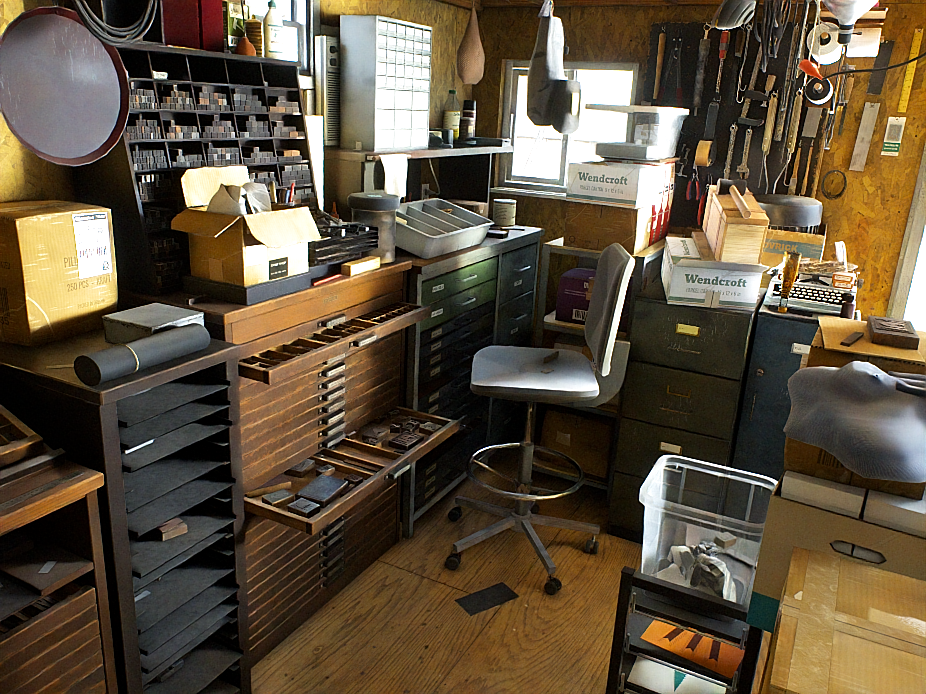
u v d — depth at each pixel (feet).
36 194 6.475
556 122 7.295
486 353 9.560
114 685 5.619
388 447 8.220
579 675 7.610
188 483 6.242
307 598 8.125
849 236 10.865
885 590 3.762
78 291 6.014
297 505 6.809
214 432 5.995
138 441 5.388
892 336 4.574
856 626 3.478
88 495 5.101
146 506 5.866
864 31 9.401
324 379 7.659
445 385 9.976
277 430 7.140
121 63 5.643
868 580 3.838
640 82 11.666
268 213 6.495
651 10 11.339
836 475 4.452
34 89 5.145
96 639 5.389
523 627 8.271
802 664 3.215
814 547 4.470
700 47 10.811
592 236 10.067
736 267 8.302
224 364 6.039
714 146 10.966
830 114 8.534
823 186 10.725
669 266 8.900
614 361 8.943
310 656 7.678
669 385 9.215
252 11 8.172
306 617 8.182
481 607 8.560
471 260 9.952
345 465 7.593
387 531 9.449
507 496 8.805
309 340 7.178
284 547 7.584
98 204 6.657
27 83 5.095
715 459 9.178
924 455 3.509
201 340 5.778
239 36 7.935
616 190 9.689
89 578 5.317
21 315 5.692
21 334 5.760
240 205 6.368
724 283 8.602
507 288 11.200
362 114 9.300
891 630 3.463
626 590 5.610
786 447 4.546
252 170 7.881
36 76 5.141
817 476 4.506
